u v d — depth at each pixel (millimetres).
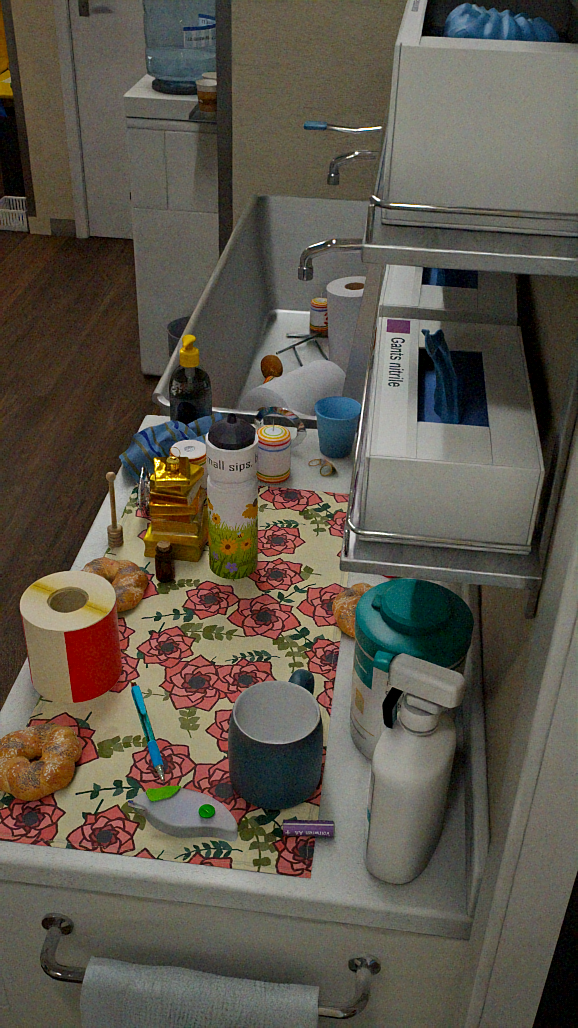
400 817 885
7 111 4886
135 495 1446
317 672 1163
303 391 2007
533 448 721
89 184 4649
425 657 956
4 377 3639
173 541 1309
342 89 2715
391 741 884
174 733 1082
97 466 3177
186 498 1271
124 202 4675
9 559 2783
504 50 564
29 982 1080
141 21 4237
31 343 3867
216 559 1286
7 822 985
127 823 987
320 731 979
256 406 1993
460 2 784
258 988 947
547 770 687
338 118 2757
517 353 844
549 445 795
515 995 835
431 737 882
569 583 601
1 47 5742
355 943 970
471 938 884
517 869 748
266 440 1441
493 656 1020
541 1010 853
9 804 1002
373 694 1006
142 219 3323
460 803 1018
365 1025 1046
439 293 943
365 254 601
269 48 2682
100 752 1058
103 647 1092
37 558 2790
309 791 1000
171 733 1082
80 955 1040
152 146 3188
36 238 4763
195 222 3306
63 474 3135
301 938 977
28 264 4502
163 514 1286
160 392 1686
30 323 4010
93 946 1028
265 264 2612
